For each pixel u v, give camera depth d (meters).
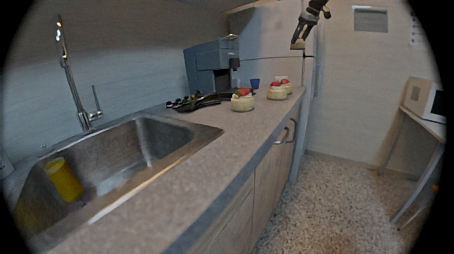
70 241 0.094
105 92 0.494
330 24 0.947
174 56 0.719
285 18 0.729
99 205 0.141
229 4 0.760
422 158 0.724
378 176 1.021
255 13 0.820
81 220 0.116
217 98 0.596
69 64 0.214
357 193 0.942
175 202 0.151
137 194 0.163
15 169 0.210
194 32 0.784
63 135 0.390
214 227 0.249
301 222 0.861
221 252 0.308
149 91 0.652
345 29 0.888
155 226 0.123
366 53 0.856
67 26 0.318
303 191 1.108
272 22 0.786
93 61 0.430
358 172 1.146
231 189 0.183
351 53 0.939
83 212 0.129
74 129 0.421
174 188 0.171
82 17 0.348
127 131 0.479
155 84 0.670
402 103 0.776
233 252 0.389
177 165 0.215
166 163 0.218
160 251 0.100
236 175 0.186
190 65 0.616
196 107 0.506
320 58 1.127
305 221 0.860
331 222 0.798
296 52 0.781
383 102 0.893
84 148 0.366
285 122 0.384
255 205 0.451
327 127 1.322
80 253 0.085
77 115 0.360
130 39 0.521
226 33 1.018
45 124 0.333
